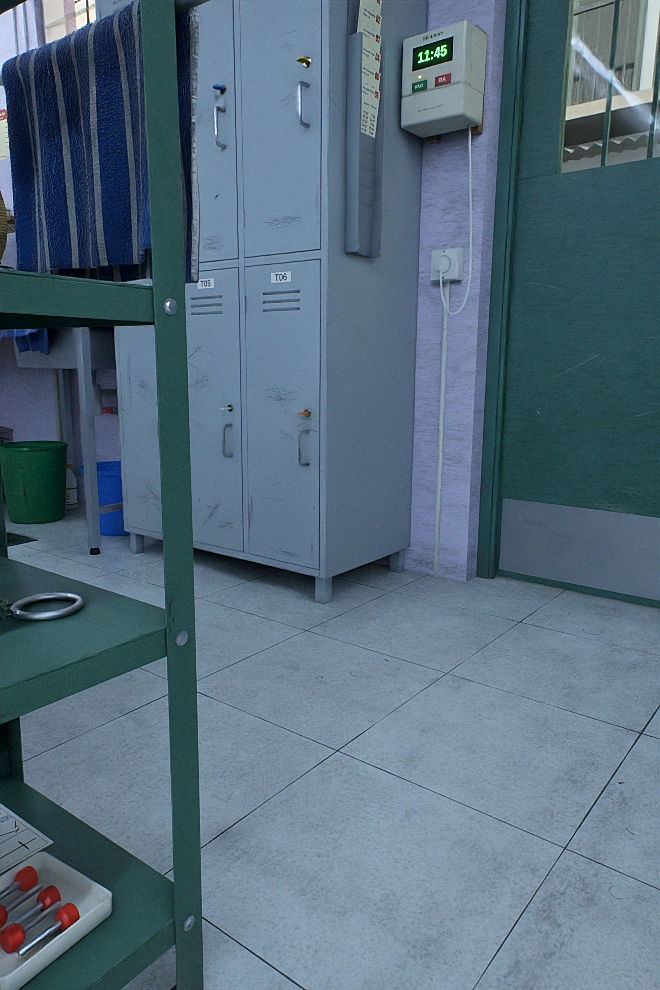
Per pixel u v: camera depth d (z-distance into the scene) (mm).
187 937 734
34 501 2908
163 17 582
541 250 2018
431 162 2078
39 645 618
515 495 2170
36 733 1300
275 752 1238
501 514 2207
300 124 1757
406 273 2093
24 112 810
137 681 1508
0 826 858
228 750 1244
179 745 692
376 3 1778
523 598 2055
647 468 1928
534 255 2032
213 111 1958
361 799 1109
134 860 800
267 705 1405
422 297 2156
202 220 2043
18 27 3184
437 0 2001
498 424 2148
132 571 2290
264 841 1012
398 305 2080
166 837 1020
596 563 2048
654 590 1962
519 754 1240
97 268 806
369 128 1830
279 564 2054
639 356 1901
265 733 1301
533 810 1087
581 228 1945
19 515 2921
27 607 712
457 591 2112
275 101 1826
